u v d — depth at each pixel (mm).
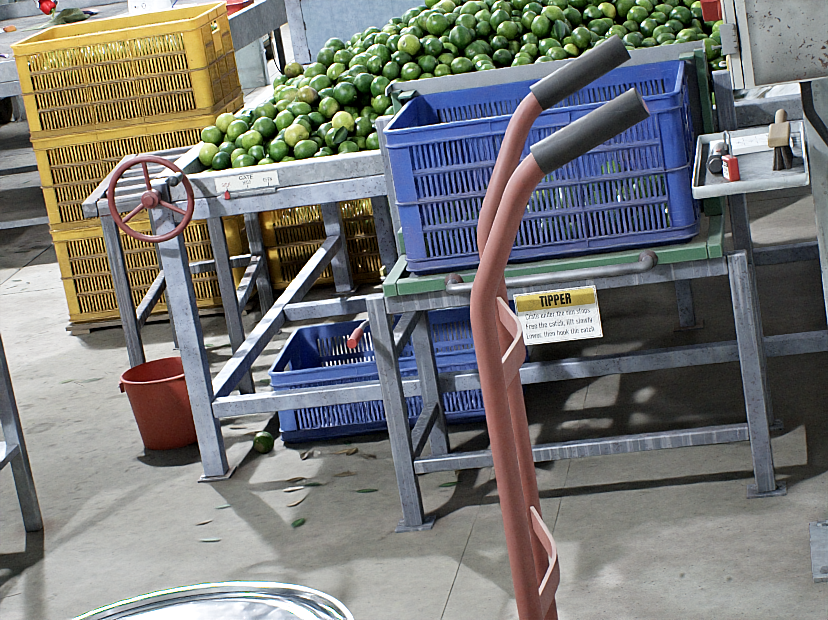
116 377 6062
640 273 4226
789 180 3555
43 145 6489
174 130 6408
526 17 5446
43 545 4750
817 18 3453
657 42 5500
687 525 4224
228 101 6563
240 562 4438
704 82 4492
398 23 5684
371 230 6626
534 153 2162
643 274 4226
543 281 4174
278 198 4787
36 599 4425
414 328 4641
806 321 5466
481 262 2219
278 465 5030
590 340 5626
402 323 4594
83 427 5619
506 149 2553
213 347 6211
